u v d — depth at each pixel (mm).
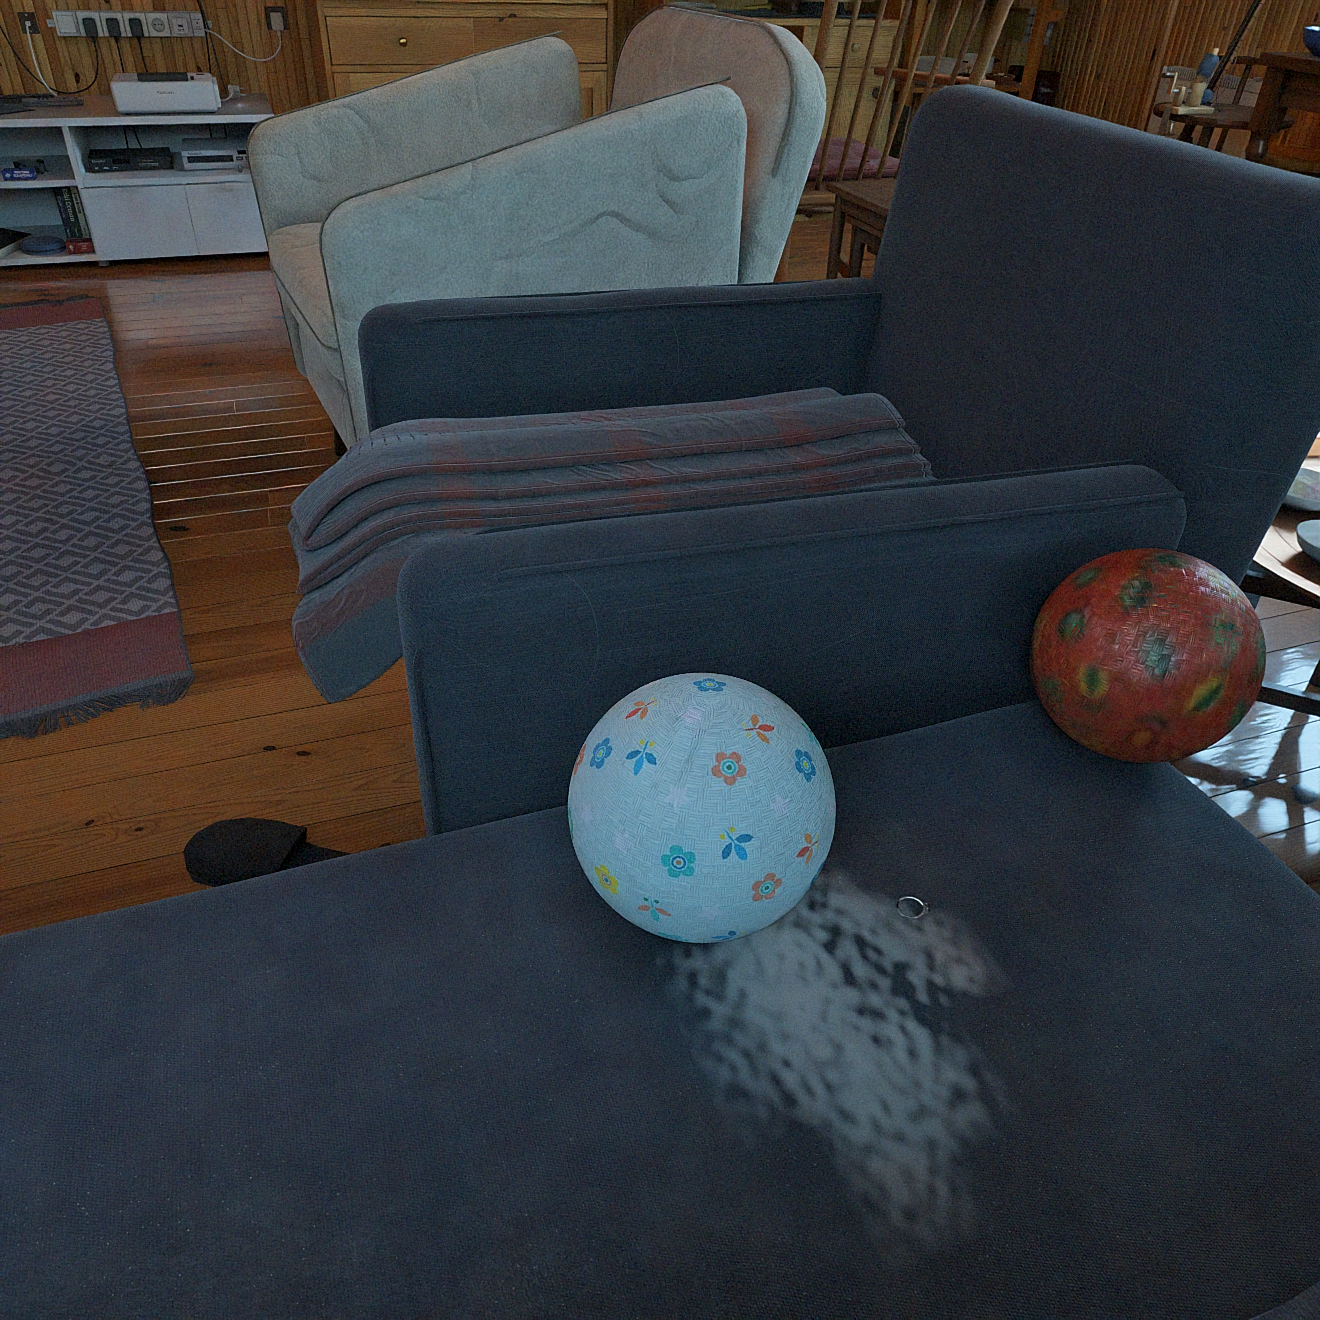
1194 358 904
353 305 1511
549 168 1518
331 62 3305
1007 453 1149
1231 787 1494
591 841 642
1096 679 803
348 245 1458
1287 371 865
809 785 637
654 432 1127
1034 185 1093
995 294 1164
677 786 611
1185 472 930
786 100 1674
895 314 1357
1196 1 3739
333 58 3288
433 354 1254
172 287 3214
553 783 893
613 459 1090
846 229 4107
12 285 3177
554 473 1072
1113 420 998
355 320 1525
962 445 1231
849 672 918
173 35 3424
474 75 2028
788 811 621
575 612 798
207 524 2015
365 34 3282
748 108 1750
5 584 1810
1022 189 1111
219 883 1268
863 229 2263
